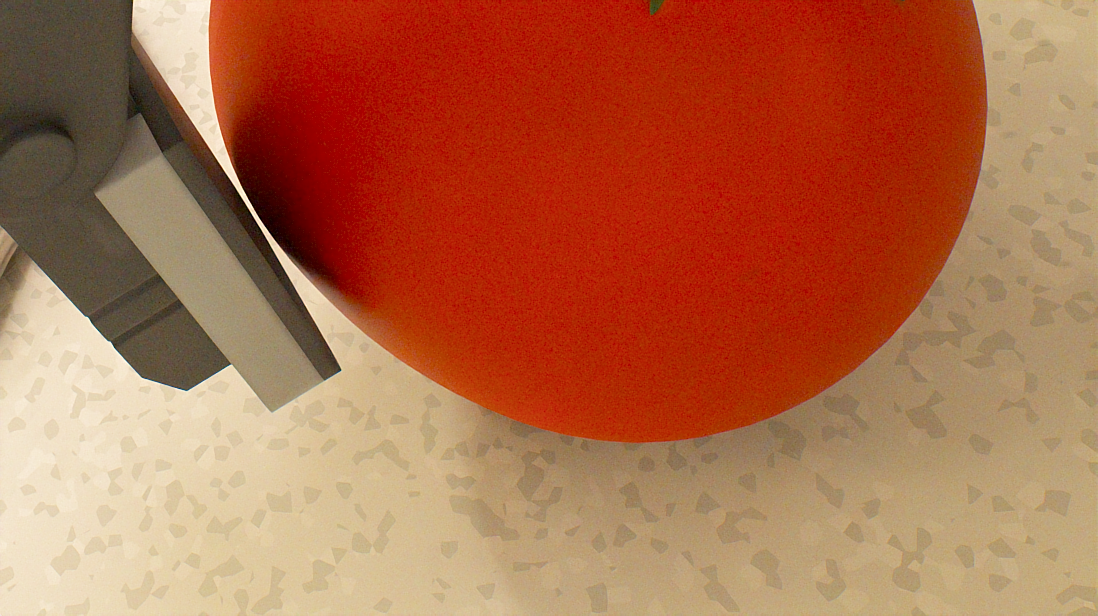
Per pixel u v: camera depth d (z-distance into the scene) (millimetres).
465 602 124
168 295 101
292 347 104
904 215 93
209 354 107
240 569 132
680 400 99
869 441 122
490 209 94
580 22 93
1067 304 124
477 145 93
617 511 125
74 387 149
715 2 93
